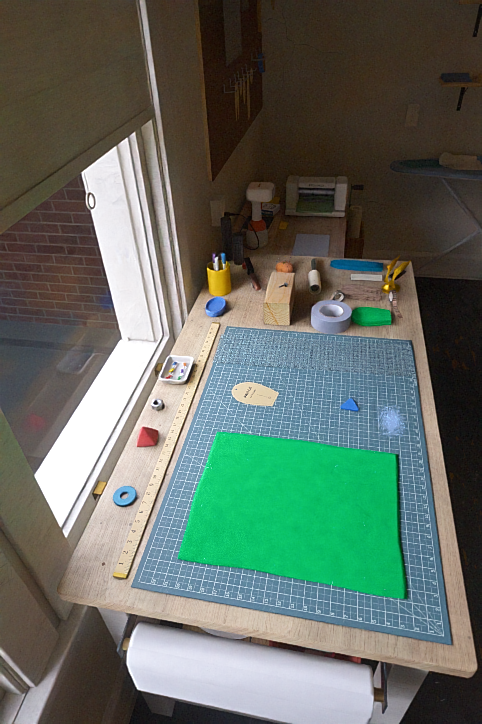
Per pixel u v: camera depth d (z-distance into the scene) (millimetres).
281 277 1713
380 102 2964
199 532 1048
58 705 1131
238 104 2184
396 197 3304
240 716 1543
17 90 799
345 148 3168
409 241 3481
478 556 1917
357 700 844
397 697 1072
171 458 1218
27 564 937
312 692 857
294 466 1174
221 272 1746
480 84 2644
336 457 1190
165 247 1629
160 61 1340
